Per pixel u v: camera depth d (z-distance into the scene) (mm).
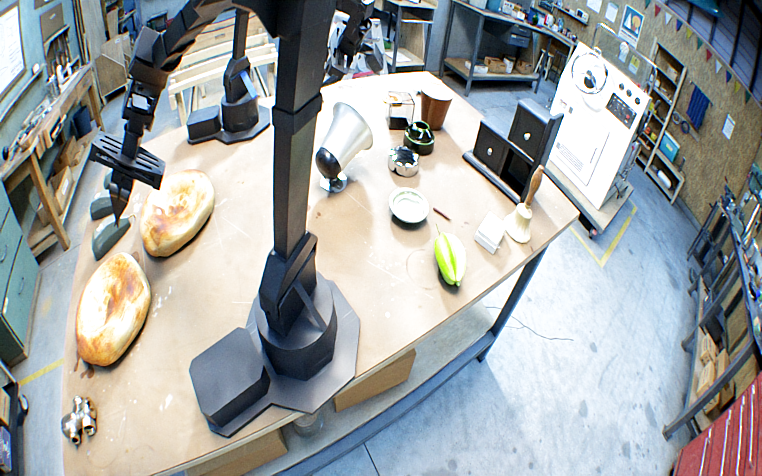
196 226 537
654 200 3009
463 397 1255
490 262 630
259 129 811
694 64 2310
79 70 1445
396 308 530
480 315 1274
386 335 495
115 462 252
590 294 1735
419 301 546
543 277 1769
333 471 1000
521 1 3650
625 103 1669
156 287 461
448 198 742
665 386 1298
